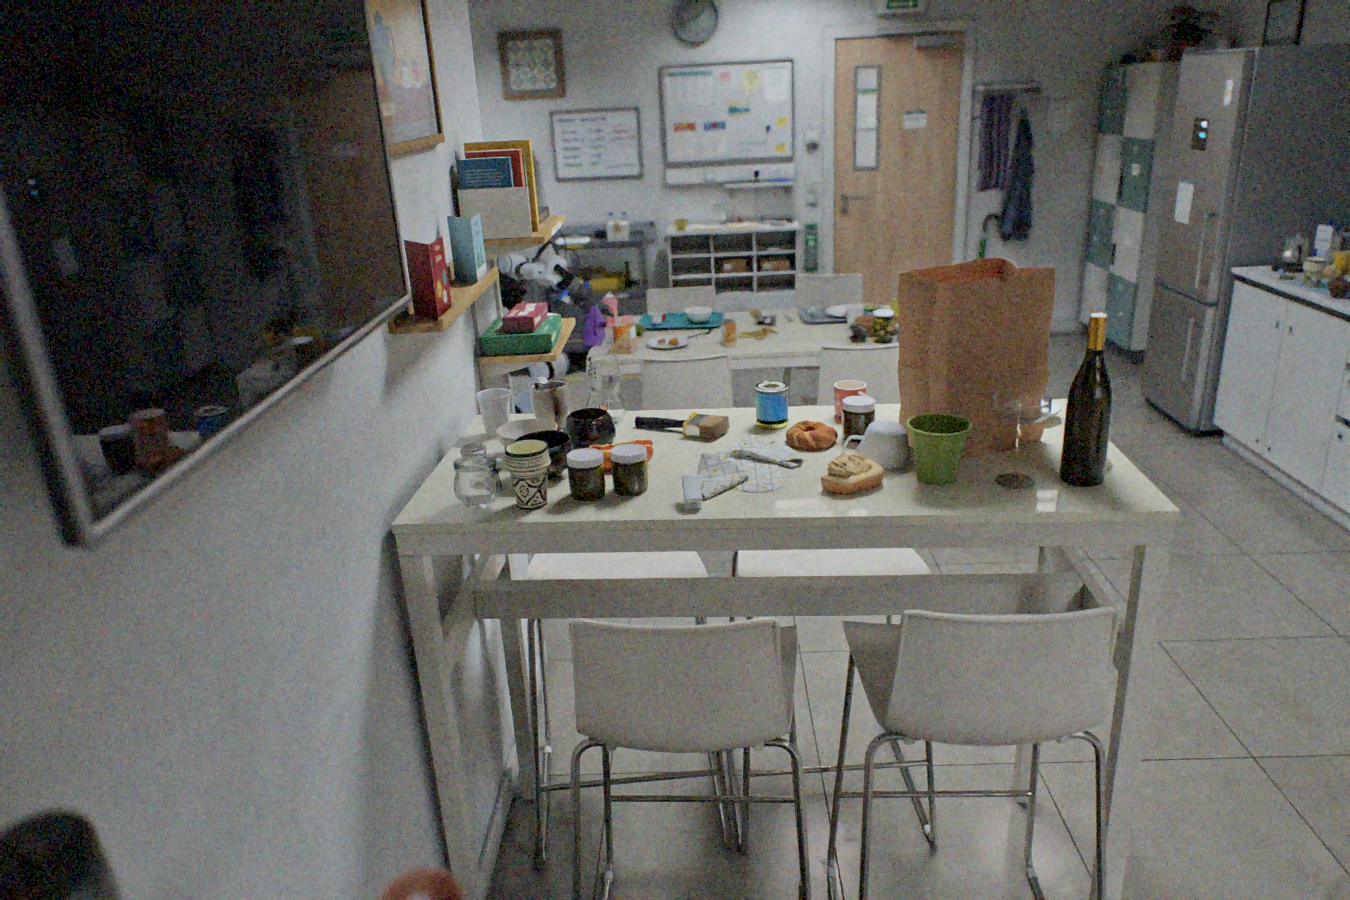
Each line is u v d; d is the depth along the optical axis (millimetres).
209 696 1158
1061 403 2218
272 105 1145
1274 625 3336
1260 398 4474
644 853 2496
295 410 1428
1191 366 4911
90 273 794
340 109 1362
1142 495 1732
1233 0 5669
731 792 2693
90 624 944
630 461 1818
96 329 799
